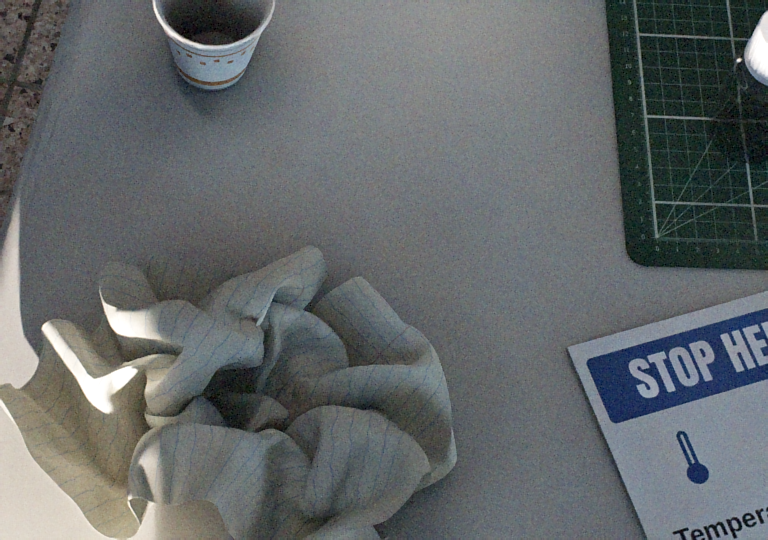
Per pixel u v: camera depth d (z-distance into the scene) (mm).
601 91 1057
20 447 934
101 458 928
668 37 1075
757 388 981
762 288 1011
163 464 879
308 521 918
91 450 932
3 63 1905
